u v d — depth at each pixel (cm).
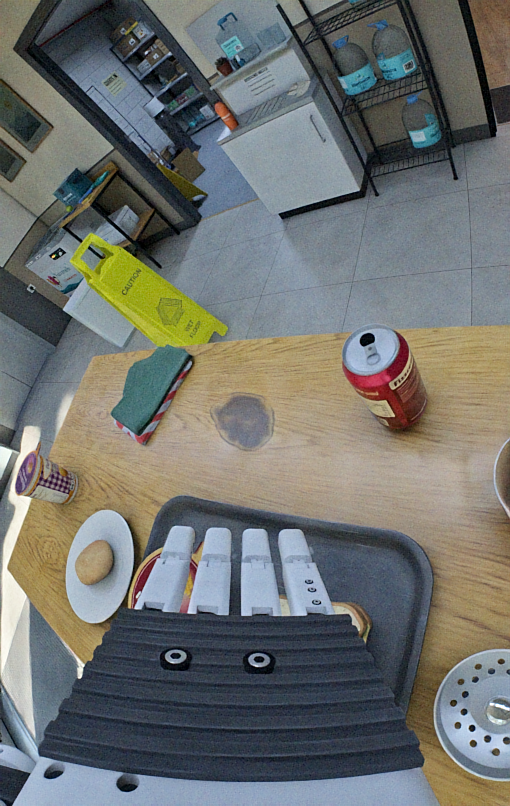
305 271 206.9
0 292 355.3
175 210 316.5
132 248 373.7
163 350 71.4
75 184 279.6
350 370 31.6
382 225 187.0
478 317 132.6
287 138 180.1
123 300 185.0
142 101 468.7
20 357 390.1
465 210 157.4
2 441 366.3
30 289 381.1
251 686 7.2
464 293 140.7
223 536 18.5
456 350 38.5
